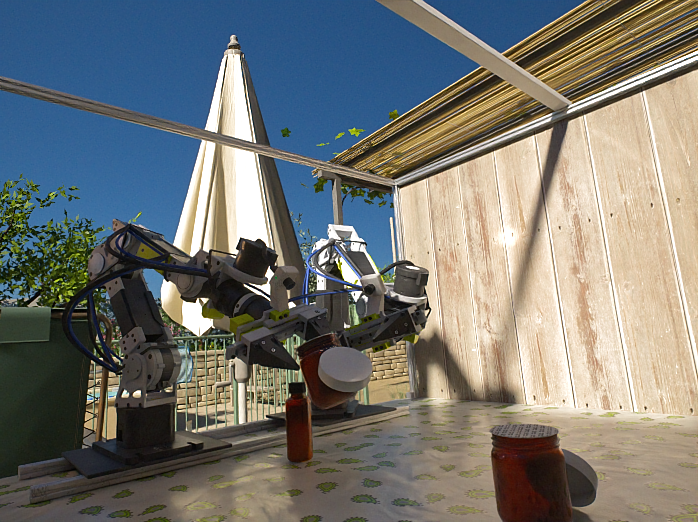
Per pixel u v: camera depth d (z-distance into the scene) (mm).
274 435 869
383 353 10722
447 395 1336
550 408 1069
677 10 2362
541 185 1155
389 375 10724
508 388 1189
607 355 1012
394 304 909
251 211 1950
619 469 596
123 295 832
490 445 764
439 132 3508
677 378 910
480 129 3508
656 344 941
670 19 2426
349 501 545
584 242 1065
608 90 1027
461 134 3569
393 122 3282
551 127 1145
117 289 846
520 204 1196
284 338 709
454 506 507
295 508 534
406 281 806
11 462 1456
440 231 1395
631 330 978
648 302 957
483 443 781
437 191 1414
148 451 729
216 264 737
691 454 640
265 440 854
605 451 683
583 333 1054
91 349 1570
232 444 813
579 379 1054
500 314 1220
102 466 691
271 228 1883
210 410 7211
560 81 2937
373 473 651
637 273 976
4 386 1417
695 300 896
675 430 782
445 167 1396
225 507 553
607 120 1043
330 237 1042
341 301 1082
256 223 1936
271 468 713
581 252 1069
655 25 2463
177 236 1970
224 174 1974
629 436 762
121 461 705
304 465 717
